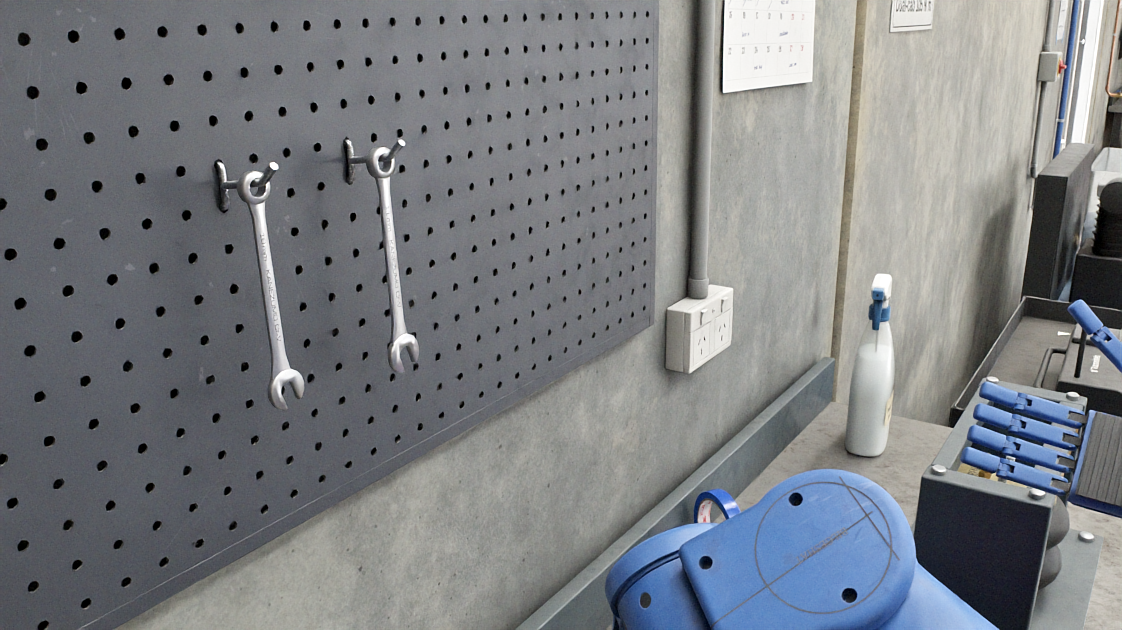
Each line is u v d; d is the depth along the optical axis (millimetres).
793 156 1341
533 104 770
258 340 576
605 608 1012
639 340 1040
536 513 921
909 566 420
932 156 2063
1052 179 2556
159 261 509
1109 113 6384
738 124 1163
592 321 908
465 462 809
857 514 439
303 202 587
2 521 458
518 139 761
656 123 948
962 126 2282
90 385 487
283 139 565
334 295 624
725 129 1134
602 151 871
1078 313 780
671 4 973
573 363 892
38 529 475
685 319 1070
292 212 581
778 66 1230
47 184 450
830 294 1597
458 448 797
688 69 1029
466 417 767
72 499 488
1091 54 4807
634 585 492
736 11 1098
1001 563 908
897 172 1834
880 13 1577
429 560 790
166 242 511
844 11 1423
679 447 1179
